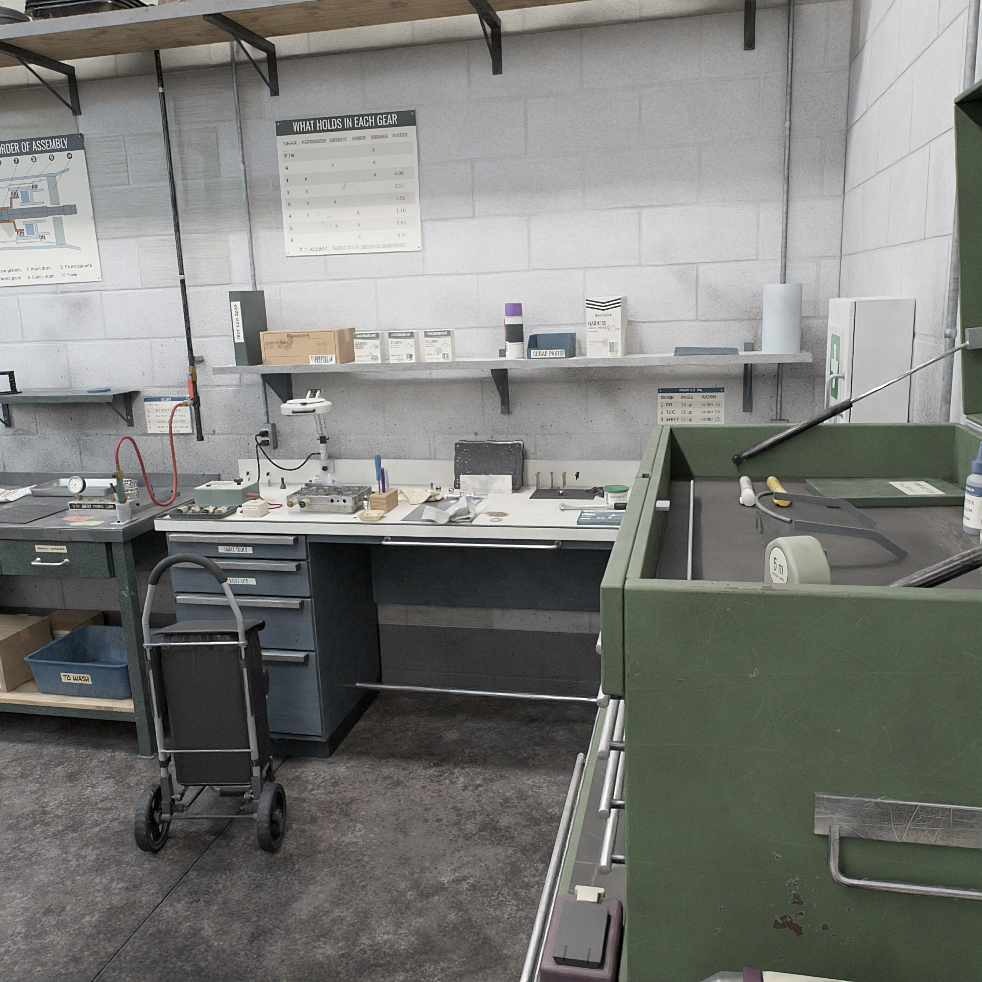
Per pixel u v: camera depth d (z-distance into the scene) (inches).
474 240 131.56
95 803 120.85
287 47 131.39
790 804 27.37
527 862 104.65
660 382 130.09
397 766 127.23
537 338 130.69
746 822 27.82
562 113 124.91
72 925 97.07
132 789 123.99
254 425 146.18
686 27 119.03
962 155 50.95
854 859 27.30
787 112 117.50
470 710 143.44
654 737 27.88
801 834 27.50
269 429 143.65
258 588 123.86
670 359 119.28
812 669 26.28
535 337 130.11
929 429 54.06
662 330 128.43
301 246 137.47
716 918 28.79
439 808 116.39
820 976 28.42
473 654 146.52
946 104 70.07
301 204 136.00
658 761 28.03
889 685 25.88
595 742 56.73
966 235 51.80
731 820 27.92
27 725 144.47
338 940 93.17
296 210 136.38
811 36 116.01
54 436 155.36
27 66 130.29
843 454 55.49
